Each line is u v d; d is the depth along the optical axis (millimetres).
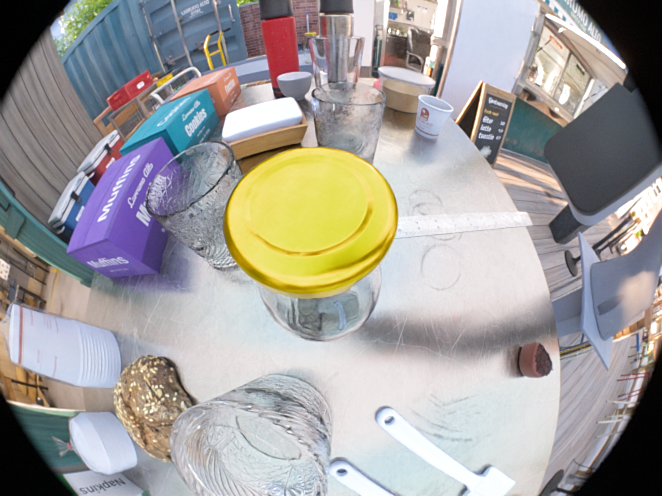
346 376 141
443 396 123
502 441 81
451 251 188
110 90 1167
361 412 125
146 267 170
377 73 2448
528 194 1374
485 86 753
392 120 313
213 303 172
